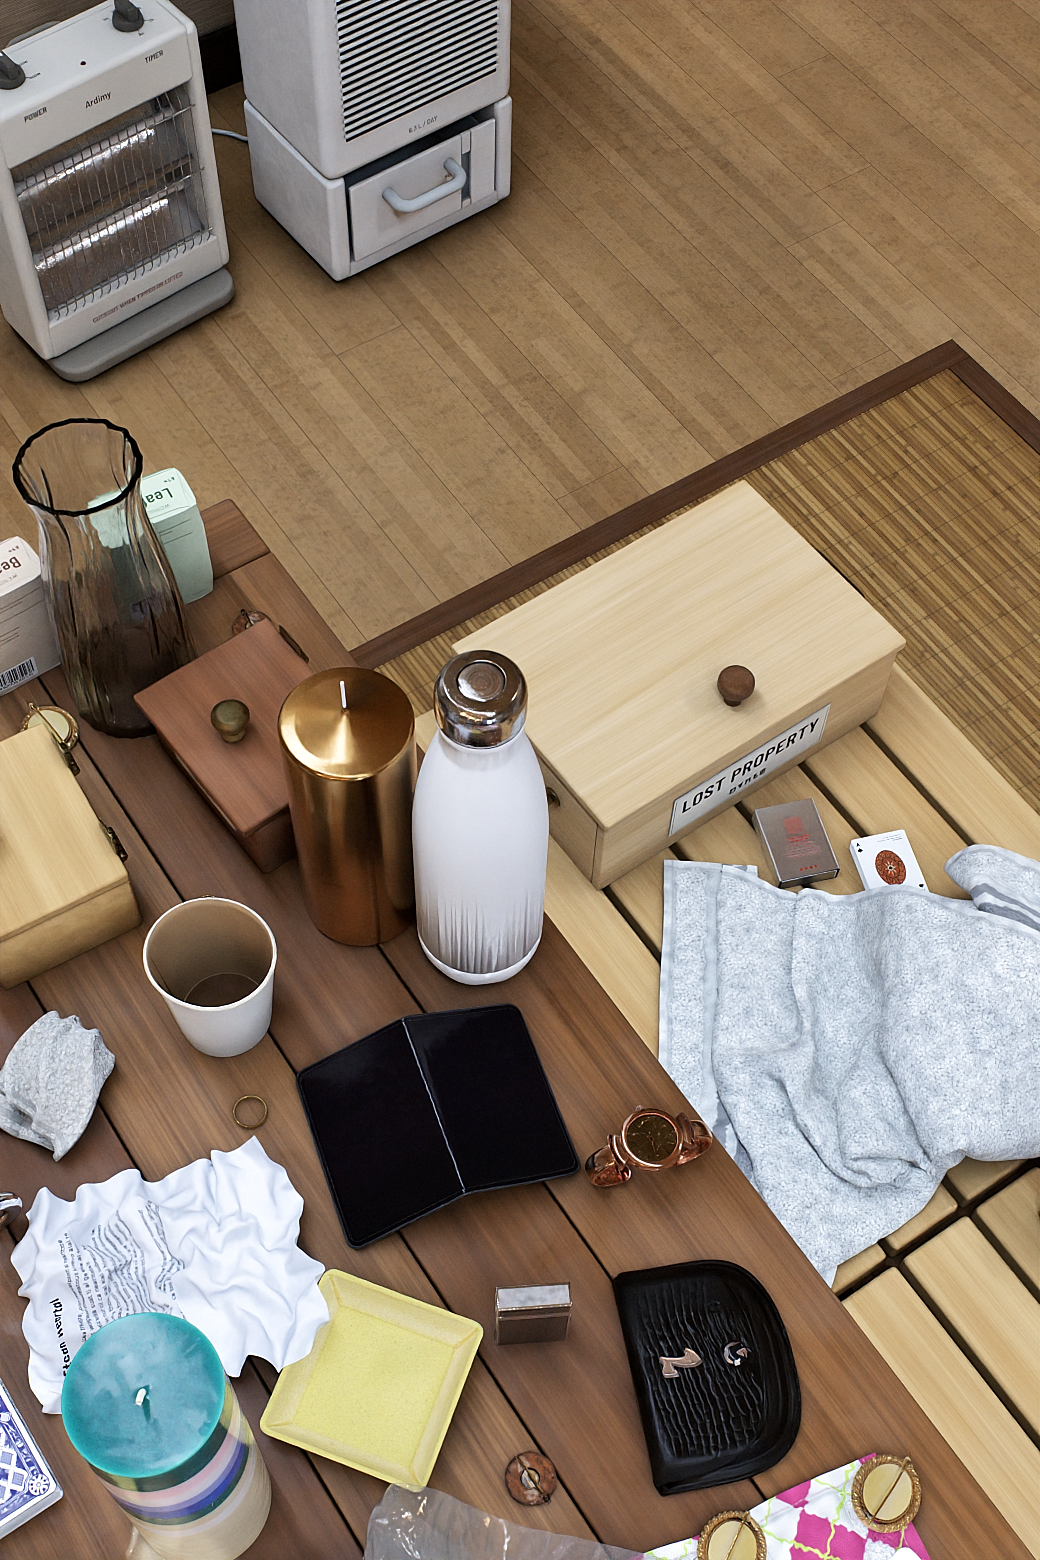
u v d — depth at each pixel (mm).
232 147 2501
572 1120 1028
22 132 2000
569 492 2202
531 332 2334
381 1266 985
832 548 2164
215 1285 963
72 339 2254
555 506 2191
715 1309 962
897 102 2564
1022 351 2328
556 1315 926
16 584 1104
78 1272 963
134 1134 1020
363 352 2313
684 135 2524
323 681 954
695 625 1443
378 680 956
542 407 2270
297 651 1113
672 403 2276
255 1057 1044
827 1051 1369
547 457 2230
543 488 2205
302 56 2103
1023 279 2392
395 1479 911
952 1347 1266
